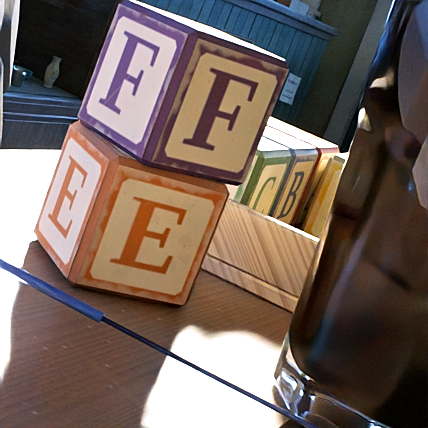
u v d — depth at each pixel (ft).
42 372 0.771
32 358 0.789
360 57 17.624
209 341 0.991
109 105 1.006
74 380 0.780
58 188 1.052
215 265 1.222
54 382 0.762
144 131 0.959
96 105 1.023
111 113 1.002
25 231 1.103
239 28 13.429
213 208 1.021
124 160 0.964
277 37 14.757
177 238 1.015
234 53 0.965
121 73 0.999
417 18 0.246
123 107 0.989
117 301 1.000
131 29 0.997
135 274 1.009
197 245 1.028
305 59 16.231
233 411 0.844
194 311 1.064
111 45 1.018
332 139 17.914
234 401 0.866
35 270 0.993
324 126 18.026
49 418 0.701
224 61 0.962
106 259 0.988
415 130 0.248
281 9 14.125
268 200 1.329
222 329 1.042
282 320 1.156
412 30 0.249
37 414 0.700
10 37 0.225
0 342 0.793
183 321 1.019
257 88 1.001
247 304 1.164
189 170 0.991
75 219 0.997
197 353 0.946
